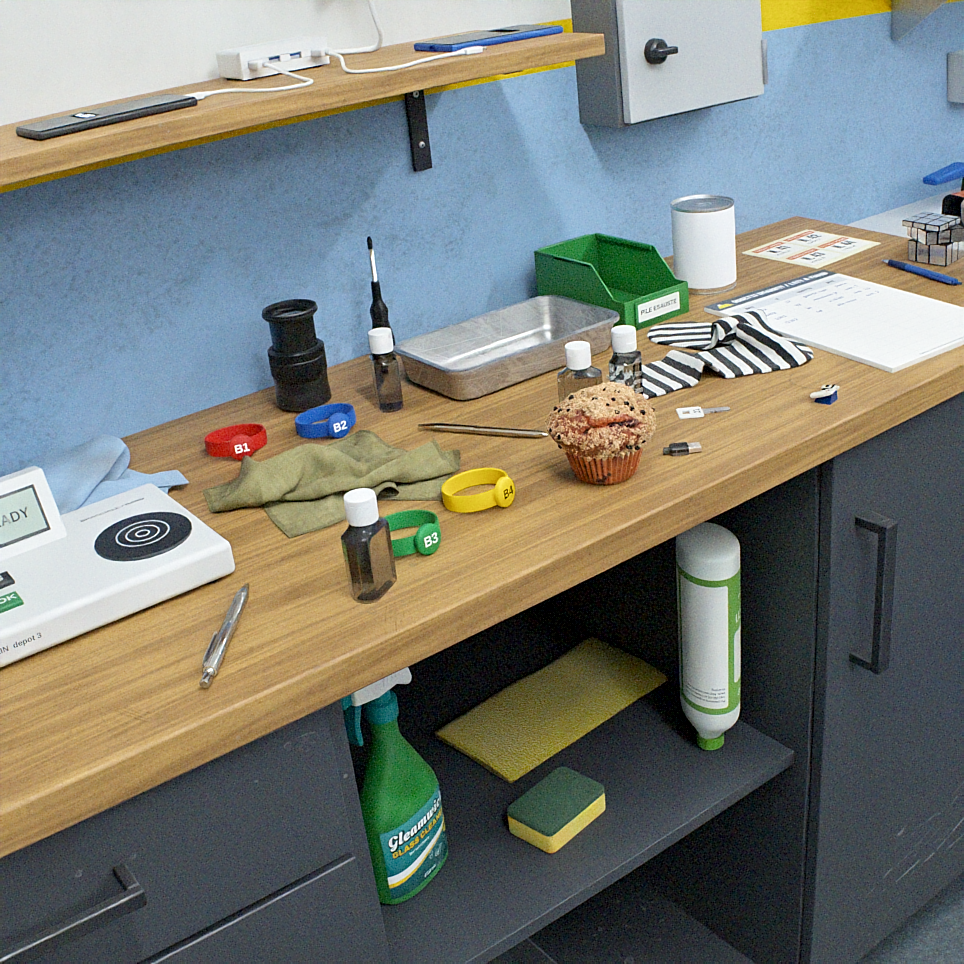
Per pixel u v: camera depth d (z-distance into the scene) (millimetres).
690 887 1675
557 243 1575
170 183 1288
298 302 1346
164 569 984
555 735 1464
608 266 1607
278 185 1363
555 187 1593
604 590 1610
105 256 1270
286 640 931
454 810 1373
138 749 824
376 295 1400
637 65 1496
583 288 1499
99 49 1199
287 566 1036
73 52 1184
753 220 1832
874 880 1545
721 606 1301
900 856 1569
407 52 1293
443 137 1471
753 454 1137
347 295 1458
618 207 1667
